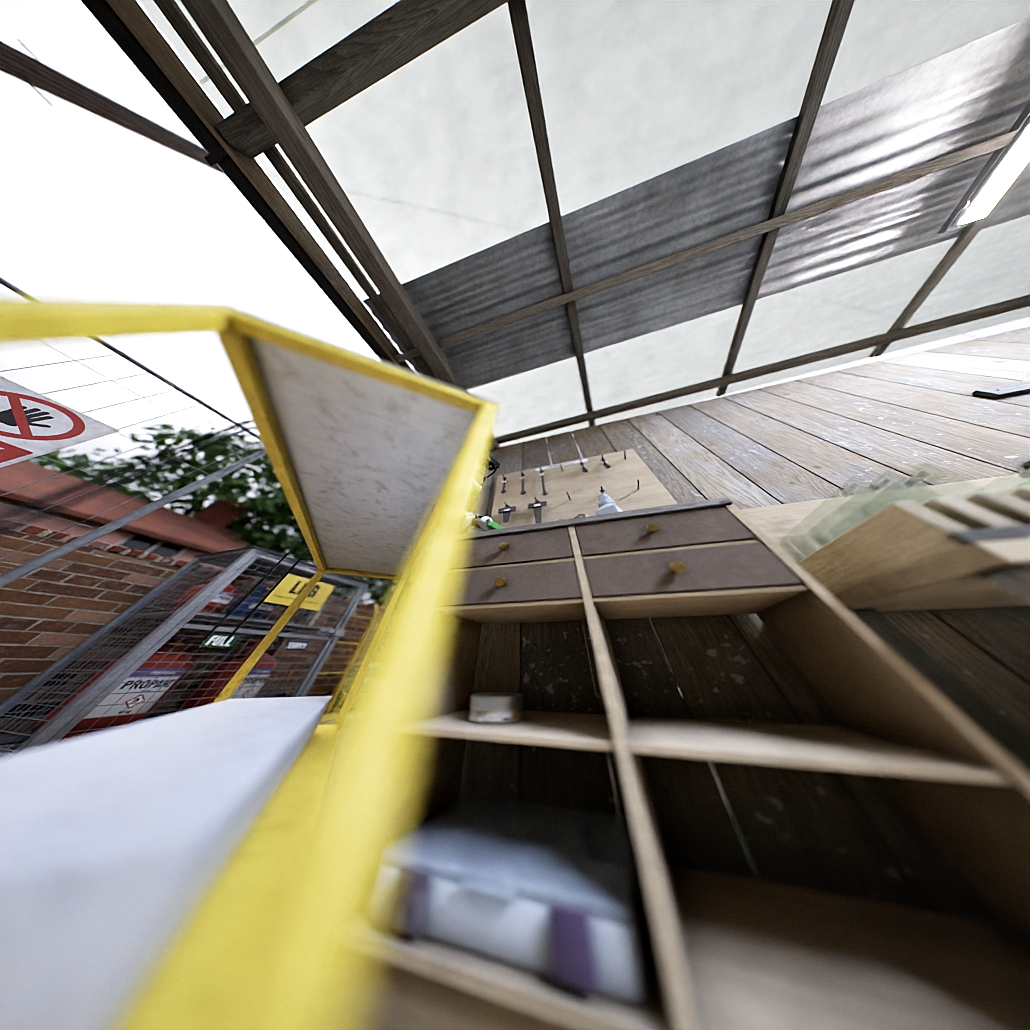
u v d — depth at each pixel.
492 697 0.501
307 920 0.060
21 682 1.201
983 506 0.390
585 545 0.653
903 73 0.926
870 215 1.224
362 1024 0.263
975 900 0.337
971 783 0.295
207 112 0.859
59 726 0.946
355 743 0.084
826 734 0.411
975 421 0.934
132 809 0.156
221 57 0.716
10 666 1.190
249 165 0.955
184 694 1.617
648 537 0.617
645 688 0.604
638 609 0.603
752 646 0.609
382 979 0.279
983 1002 0.240
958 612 0.555
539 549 0.687
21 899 0.108
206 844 0.139
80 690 1.166
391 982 0.276
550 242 1.234
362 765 0.081
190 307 0.268
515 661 0.733
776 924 0.312
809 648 0.490
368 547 0.923
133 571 1.577
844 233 1.278
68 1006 0.098
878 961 0.273
